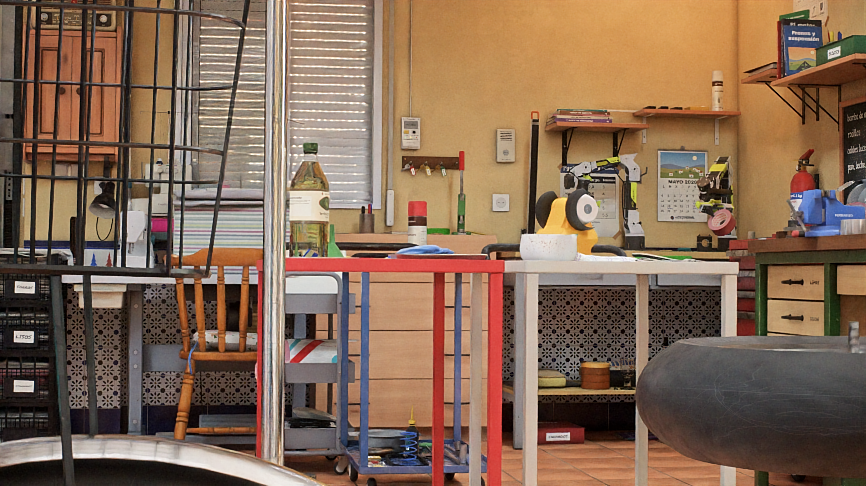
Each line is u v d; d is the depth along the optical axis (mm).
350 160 6838
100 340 6408
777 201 6550
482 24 6871
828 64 5394
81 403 6389
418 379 6382
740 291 5617
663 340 6971
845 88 5849
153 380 6579
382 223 6774
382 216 6774
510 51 6890
